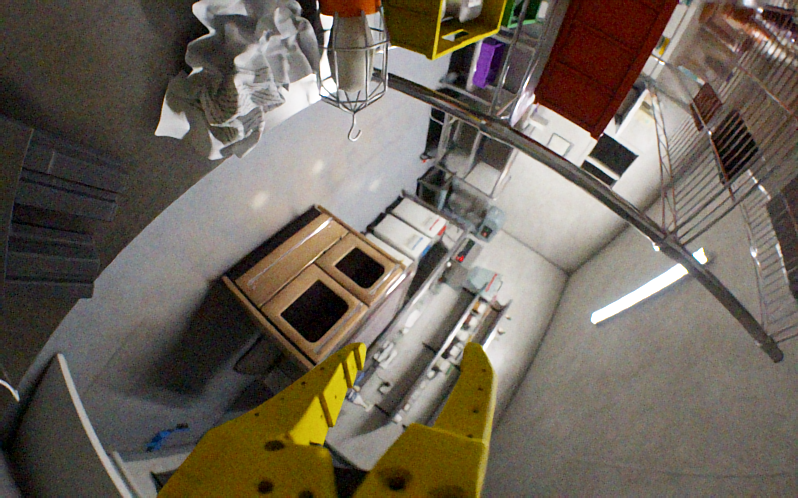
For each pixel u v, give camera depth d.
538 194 3.055
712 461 0.449
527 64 2.097
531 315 3.233
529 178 2.988
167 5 0.115
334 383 0.088
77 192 0.111
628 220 0.302
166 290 1.164
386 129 2.166
